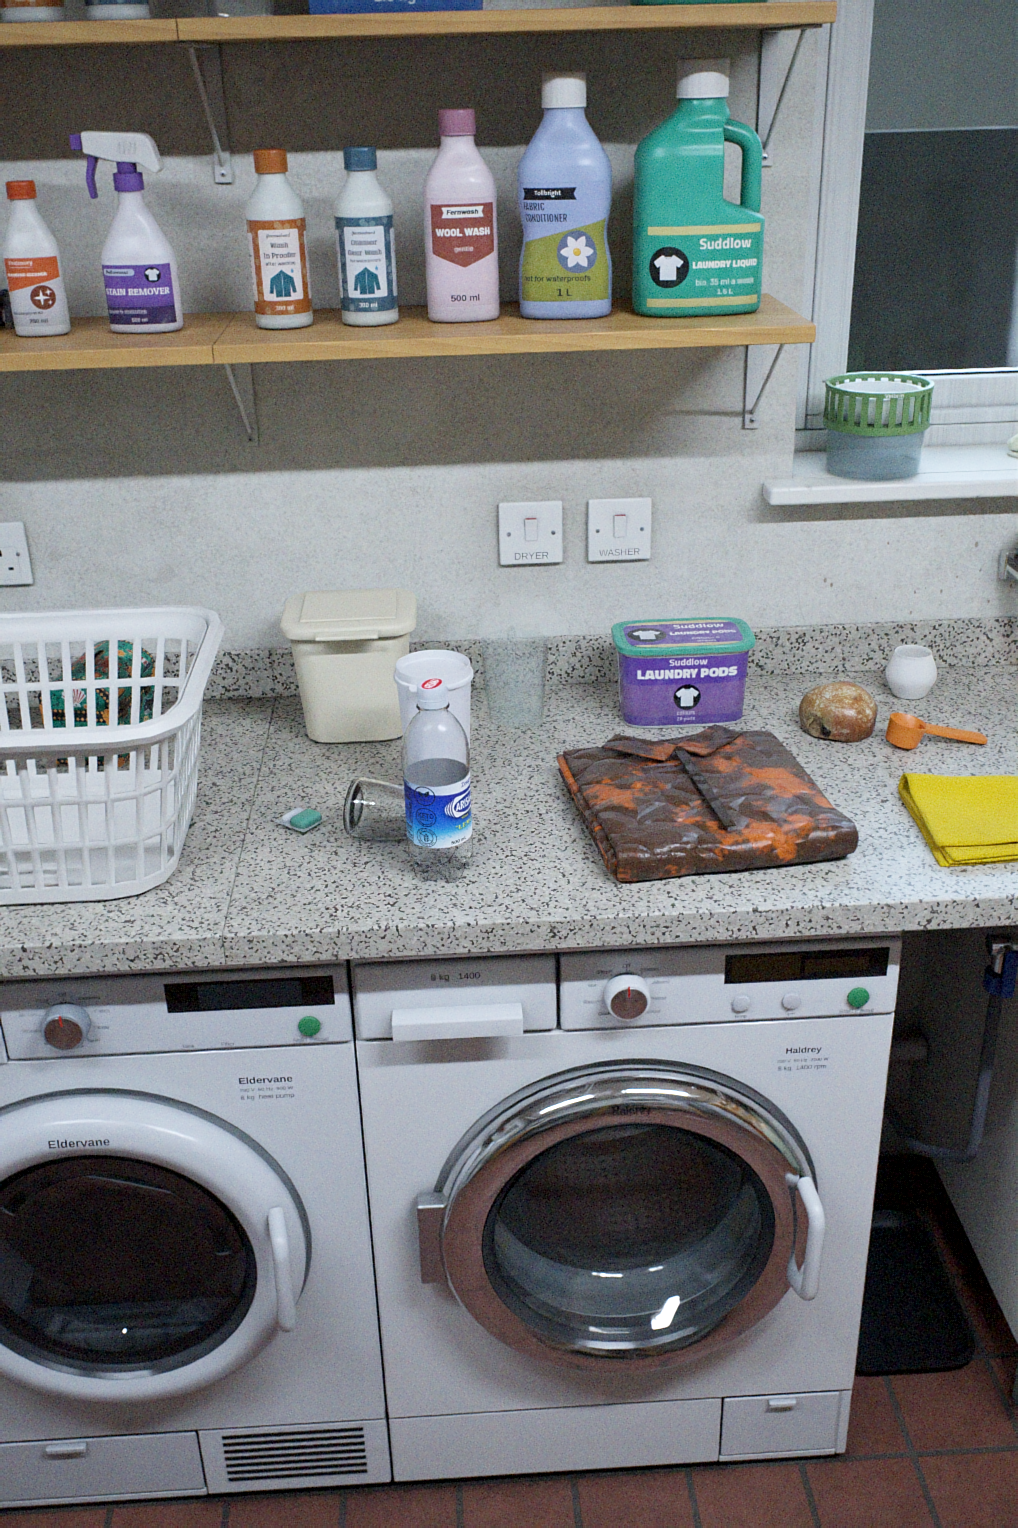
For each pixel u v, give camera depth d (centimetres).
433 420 189.3
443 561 197.6
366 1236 172.0
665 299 167.3
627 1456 191.0
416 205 177.9
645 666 186.3
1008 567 198.8
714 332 161.7
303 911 151.5
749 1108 163.1
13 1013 155.3
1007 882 153.2
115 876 158.7
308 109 172.6
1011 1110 196.4
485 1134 163.3
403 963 155.8
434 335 161.9
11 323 173.1
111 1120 158.1
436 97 172.8
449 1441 188.0
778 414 191.4
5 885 157.5
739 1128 162.1
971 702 195.6
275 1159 166.5
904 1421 199.2
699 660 186.1
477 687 204.2
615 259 181.8
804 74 173.8
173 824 155.5
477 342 160.7
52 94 170.5
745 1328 175.5
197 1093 161.7
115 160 160.8
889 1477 191.4
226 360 160.1
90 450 188.6
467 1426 187.0
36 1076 159.5
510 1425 187.3
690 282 166.5
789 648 204.2
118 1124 158.0
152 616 172.1
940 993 223.4
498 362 186.5
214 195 176.1
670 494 195.3
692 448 192.7
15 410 185.9
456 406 188.7
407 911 151.0
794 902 150.7
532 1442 188.9
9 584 194.8
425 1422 186.3
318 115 172.9
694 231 164.1
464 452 191.3
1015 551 199.2
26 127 171.8
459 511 194.7
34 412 186.1
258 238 163.5
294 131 173.6
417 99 172.8
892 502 197.4
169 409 186.9
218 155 171.9
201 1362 173.6
